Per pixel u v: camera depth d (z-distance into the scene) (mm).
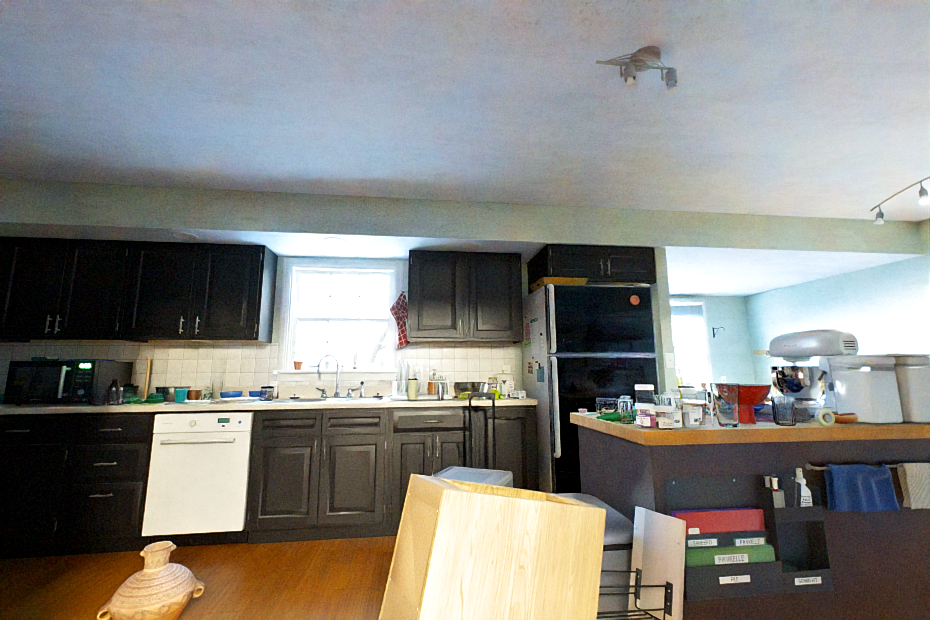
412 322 3271
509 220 3200
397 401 2887
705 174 2780
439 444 2865
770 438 1375
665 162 2617
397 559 826
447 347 3598
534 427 2988
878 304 3989
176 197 2908
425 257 3370
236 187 2930
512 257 3466
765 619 1292
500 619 791
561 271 3209
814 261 3833
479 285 3396
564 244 3270
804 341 1884
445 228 3124
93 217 2816
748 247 3432
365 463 2786
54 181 2822
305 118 2145
